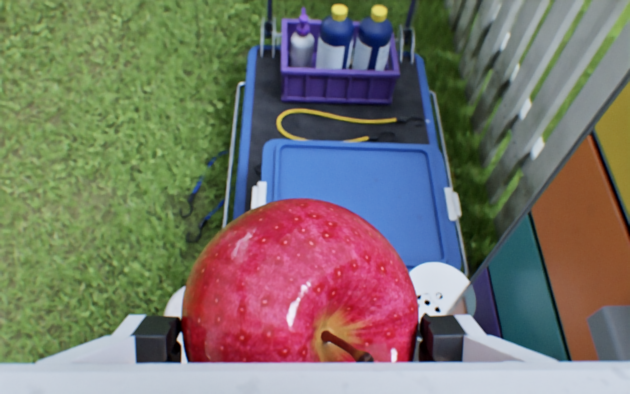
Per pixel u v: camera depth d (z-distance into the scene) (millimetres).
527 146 1240
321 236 143
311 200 161
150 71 1702
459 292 432
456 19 1801
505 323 417
